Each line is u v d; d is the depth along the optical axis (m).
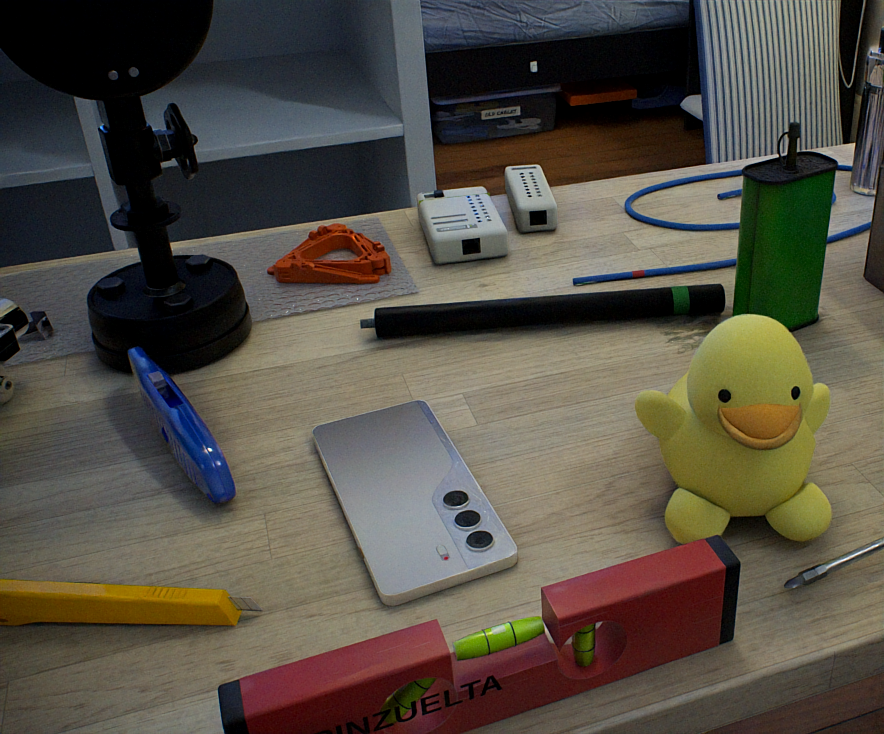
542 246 0.878
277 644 0.491
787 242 0.703
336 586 0.524
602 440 0.633
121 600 0.492
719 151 2.769
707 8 2.666
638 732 0.461
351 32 1.458
